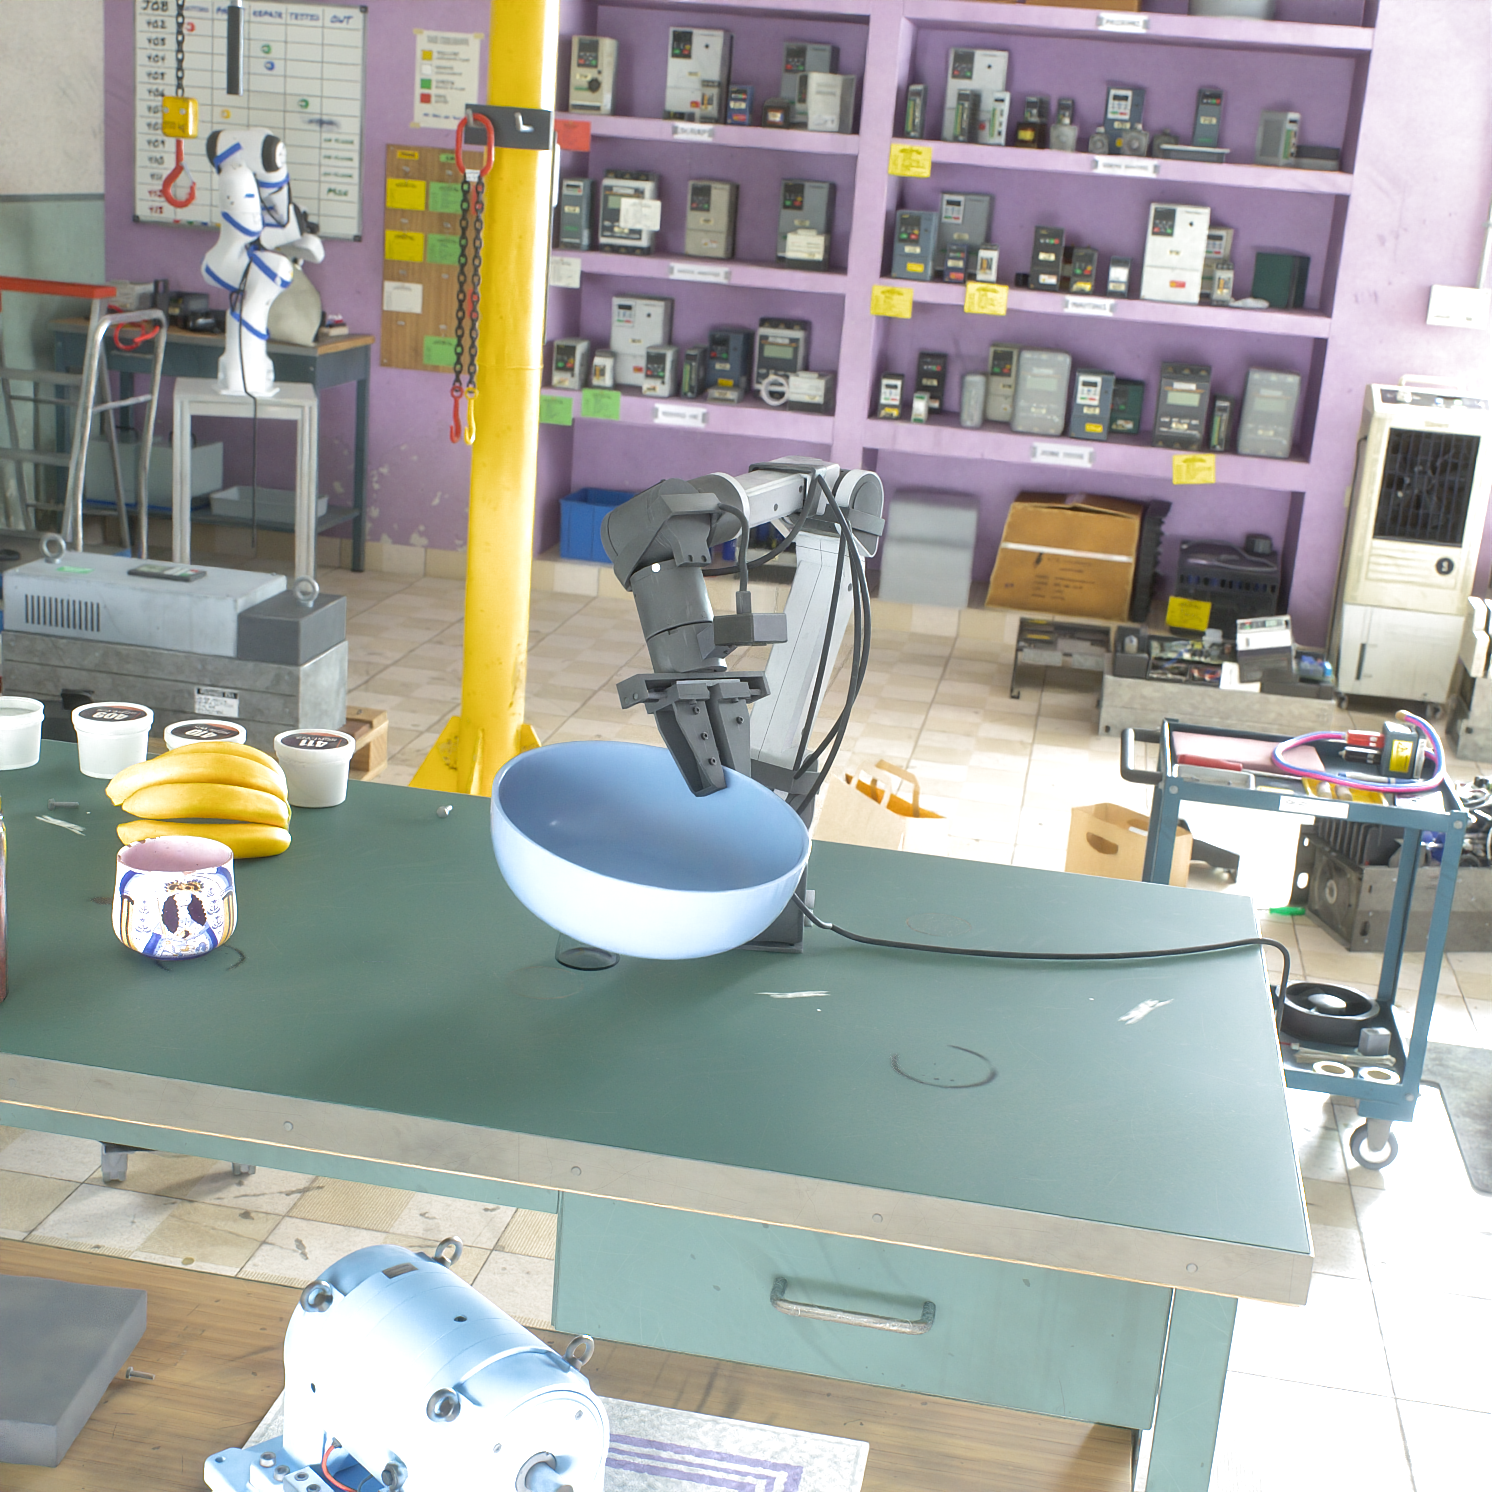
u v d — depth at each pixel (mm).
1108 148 6737
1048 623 6579
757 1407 2266
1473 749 5892
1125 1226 1460
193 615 4564
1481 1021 4026
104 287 6330
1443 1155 3447
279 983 1752
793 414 6848
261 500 7042
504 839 1502
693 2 6581
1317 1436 2640
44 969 1743
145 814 2019
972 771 5416
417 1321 1934
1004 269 7099
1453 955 4367
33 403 6775
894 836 4116
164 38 6889
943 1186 1495
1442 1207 3268
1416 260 6390
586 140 6740
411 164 6843
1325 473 6596
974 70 6748
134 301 6806
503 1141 1529
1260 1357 2808
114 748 2230
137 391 7231
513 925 1921
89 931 1829
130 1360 2261
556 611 6848
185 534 5914
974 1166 1529
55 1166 3056
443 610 6735
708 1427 2217
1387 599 6239
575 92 6716
